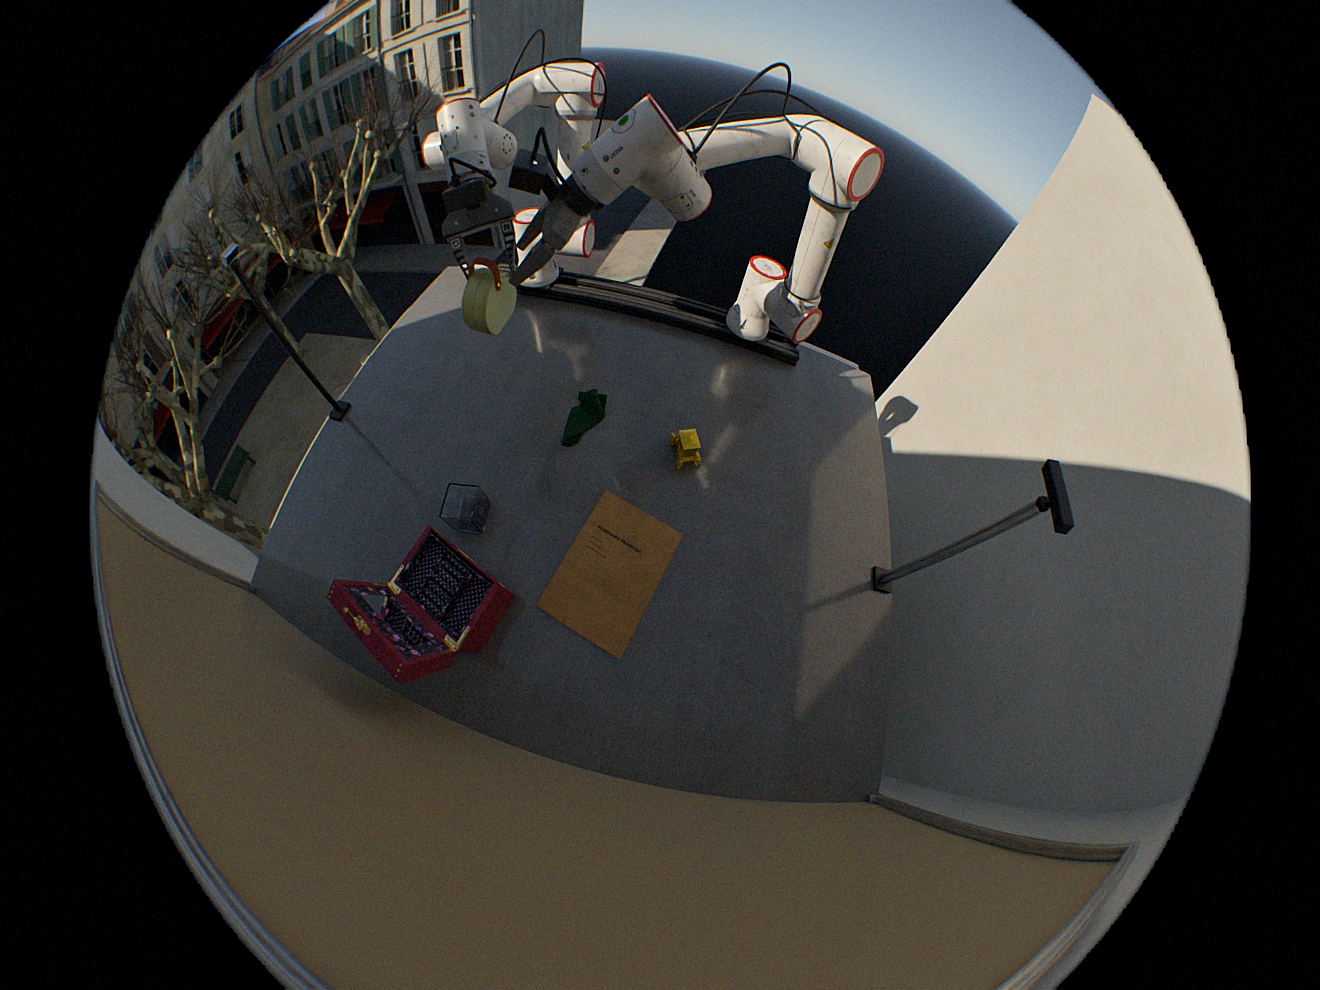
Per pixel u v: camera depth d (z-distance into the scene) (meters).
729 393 0.970
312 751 0.213
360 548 0.642
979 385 1.180
